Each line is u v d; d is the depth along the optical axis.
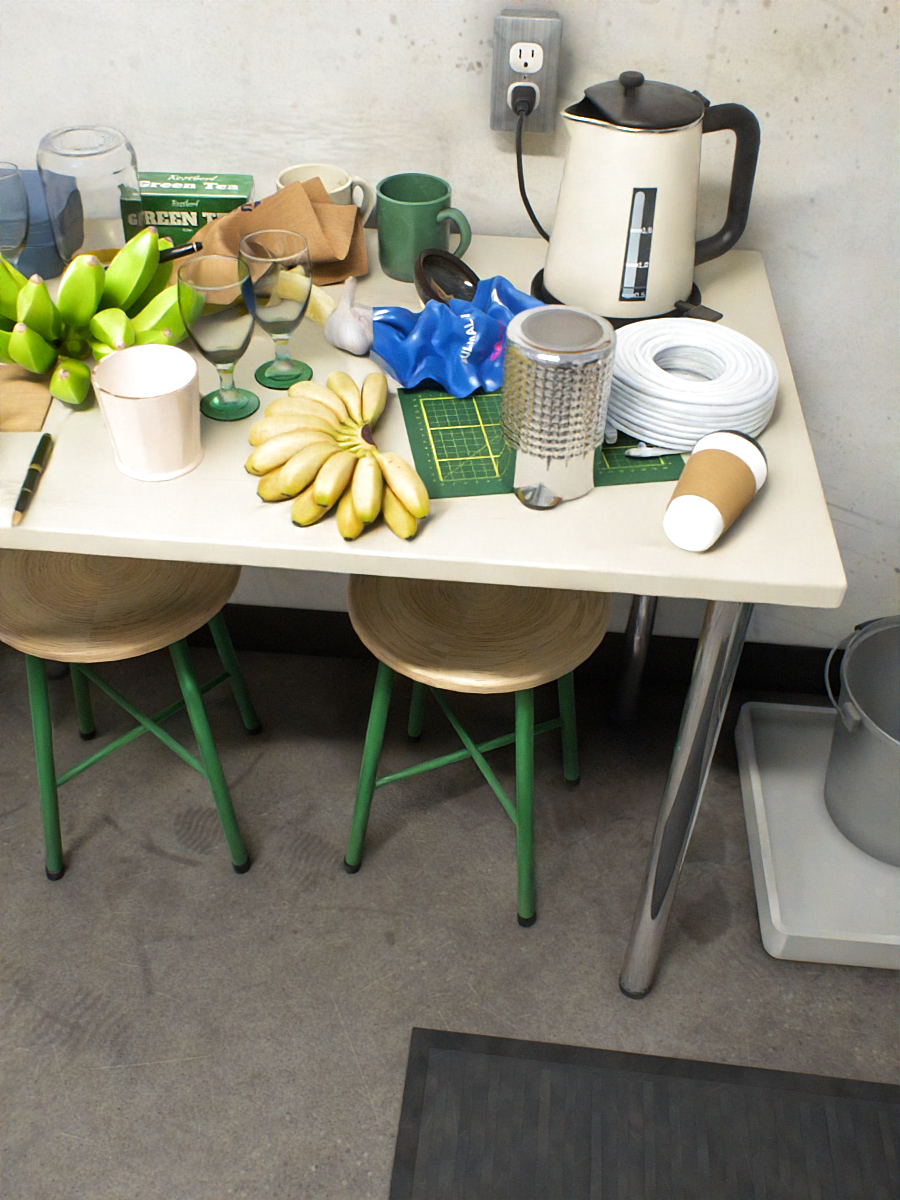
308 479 0.956
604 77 1.265
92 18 1.269
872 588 1.710
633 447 1.055
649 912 1.335
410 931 1.523
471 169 1.344
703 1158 1.313
